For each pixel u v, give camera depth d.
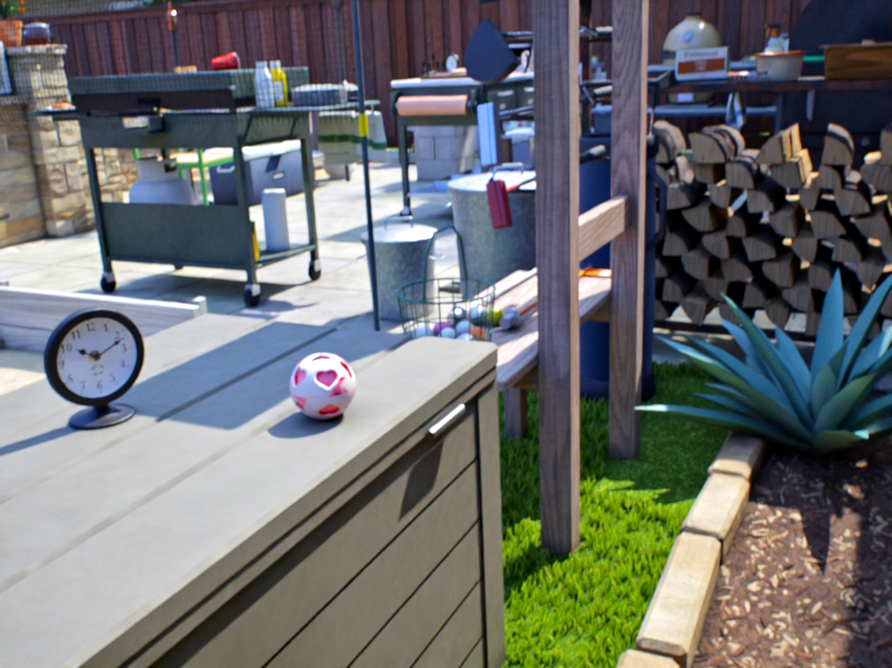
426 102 5.526
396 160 9.650
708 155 2.876
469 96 5.526
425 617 1.303
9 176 5.715
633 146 2.144
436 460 1.289
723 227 3.073
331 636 1.071
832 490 2.161
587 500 2.173
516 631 1.666
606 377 2.729
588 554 1.940
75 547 0.875
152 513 0.935
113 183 6.491
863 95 4.009
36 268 5.086
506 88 5.748
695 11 8.979
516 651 1.605
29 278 4.843
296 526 0.969
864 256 2.867
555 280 1.765
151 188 4.289
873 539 1.946
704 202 3.069
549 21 1.628
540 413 1.863
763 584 1.803
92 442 1.121
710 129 3.040
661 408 2.275
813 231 2.813
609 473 2.305
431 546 1.300
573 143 1.697
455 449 1.345
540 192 1.727
